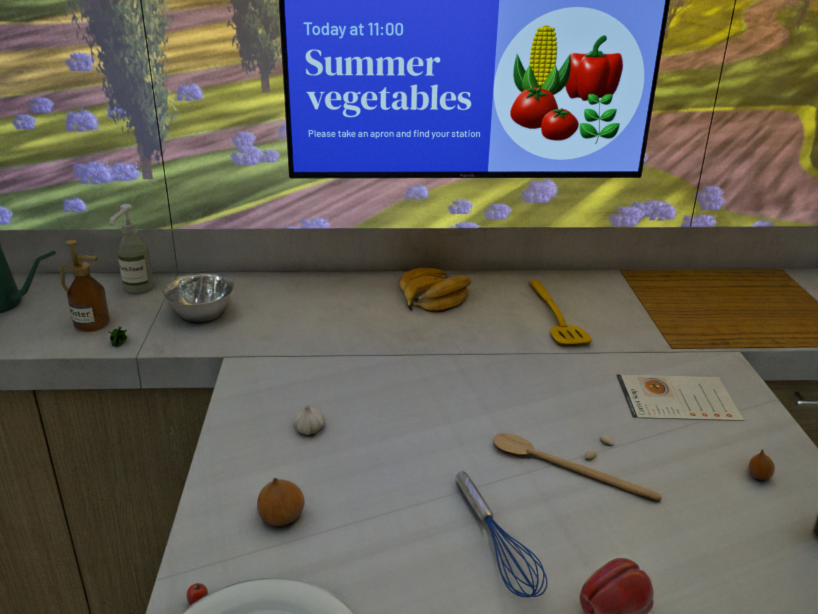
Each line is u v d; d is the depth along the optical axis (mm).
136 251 1881
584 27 1512
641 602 1028
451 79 1549
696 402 1525
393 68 1534
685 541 1201
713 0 1756
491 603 1092
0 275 1794
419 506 1262
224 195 1928
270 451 1381
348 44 1510
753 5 1765
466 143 1612
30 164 1872
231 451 1380
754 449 1402
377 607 1084
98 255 1986
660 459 1374
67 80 1783
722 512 1258
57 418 1734
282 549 1177
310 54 1516
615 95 1577
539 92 1568
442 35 1509
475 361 1653
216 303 1749
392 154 1616
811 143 1924
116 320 1791
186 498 1273
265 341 1715
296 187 1925
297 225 1973
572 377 1602
